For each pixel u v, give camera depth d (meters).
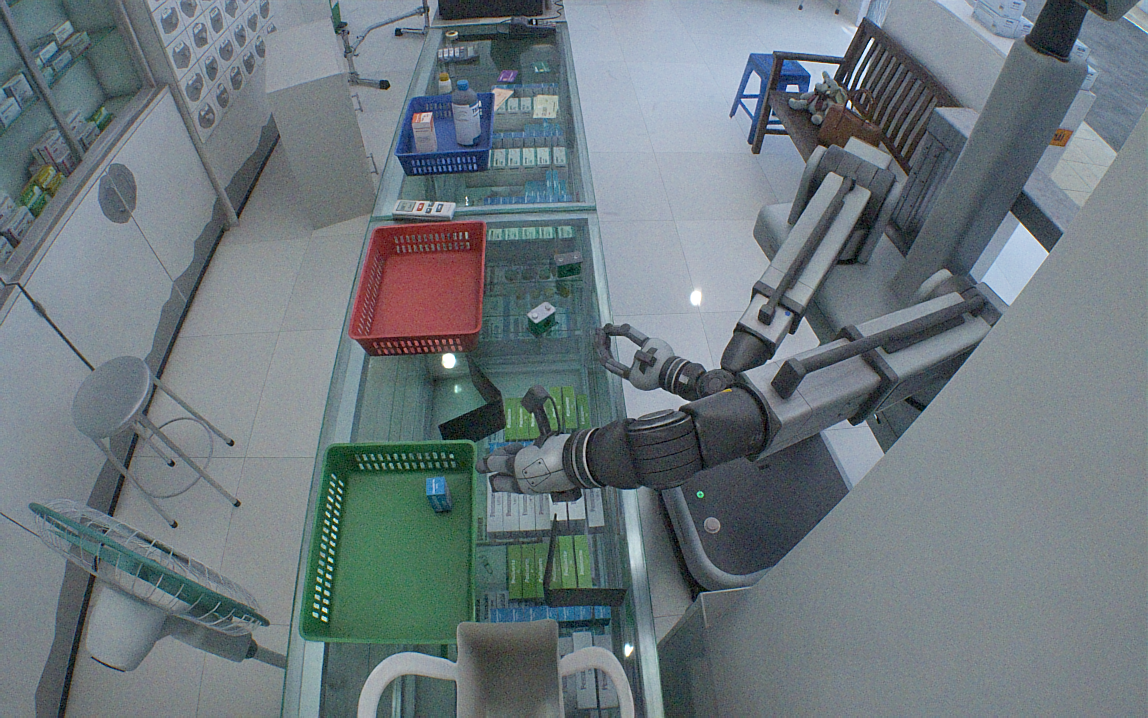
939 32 2.061
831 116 2.388
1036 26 0.567
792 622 0.528
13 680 1.104
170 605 1.577
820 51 4.214
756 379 0.552
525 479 0.560
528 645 0.699
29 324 1.363
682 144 3.197
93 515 0.713
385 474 0.922
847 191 0.881
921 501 0.330
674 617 1.646
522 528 1.048
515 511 1.068
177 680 1.433
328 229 2.701
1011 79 0.626
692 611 0.948
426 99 1.548
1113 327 0.187
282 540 1.751
